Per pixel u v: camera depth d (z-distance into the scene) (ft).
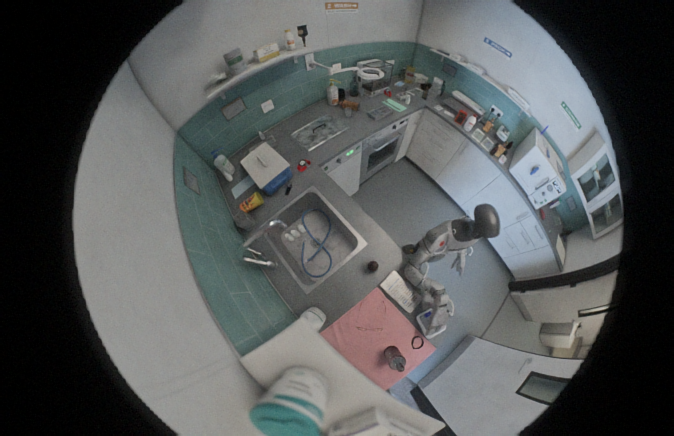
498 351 2.506
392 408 0.632
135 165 0.629
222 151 3.137
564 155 1.760
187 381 0.271
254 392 0.603
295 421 0.308
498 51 1.593
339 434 0.436
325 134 3.489
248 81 2.269
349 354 2.100
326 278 2.522
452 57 2.756
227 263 1.686
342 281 2.510
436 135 4.656
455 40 2.403
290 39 1.735
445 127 4.052
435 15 1.899
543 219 2.736
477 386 1.958
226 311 1.094
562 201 2.495
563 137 1.487
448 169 5.218
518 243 3.958
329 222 3.391
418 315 2.243
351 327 2.261
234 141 3.207
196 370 0.397
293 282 2.502
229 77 1.741
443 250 2.149
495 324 4.387
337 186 3.054
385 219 6.024
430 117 4.323
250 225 2.686
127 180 0.500
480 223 1.543
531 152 2.211
